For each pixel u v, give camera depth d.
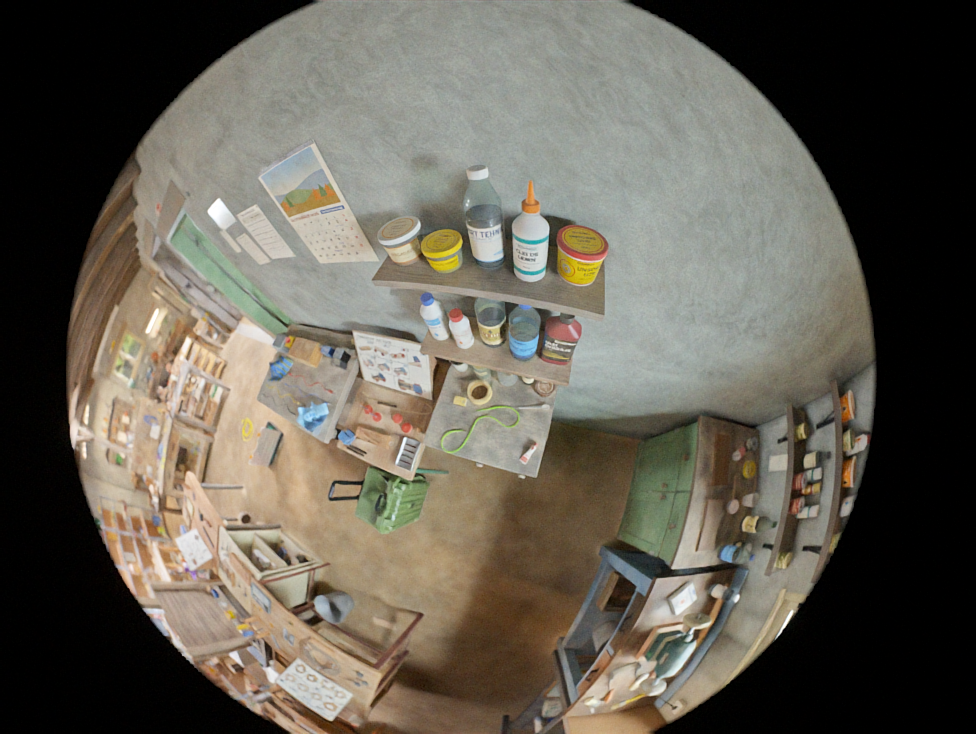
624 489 1.551
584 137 0.246
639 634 0.493
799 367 0.317
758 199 0.139
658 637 0.418
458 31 0.100
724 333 0.460
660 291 0.474
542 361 0.779
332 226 0.593
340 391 1.245
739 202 0.177
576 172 0.315
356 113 0.260
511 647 1.129
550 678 0.879
